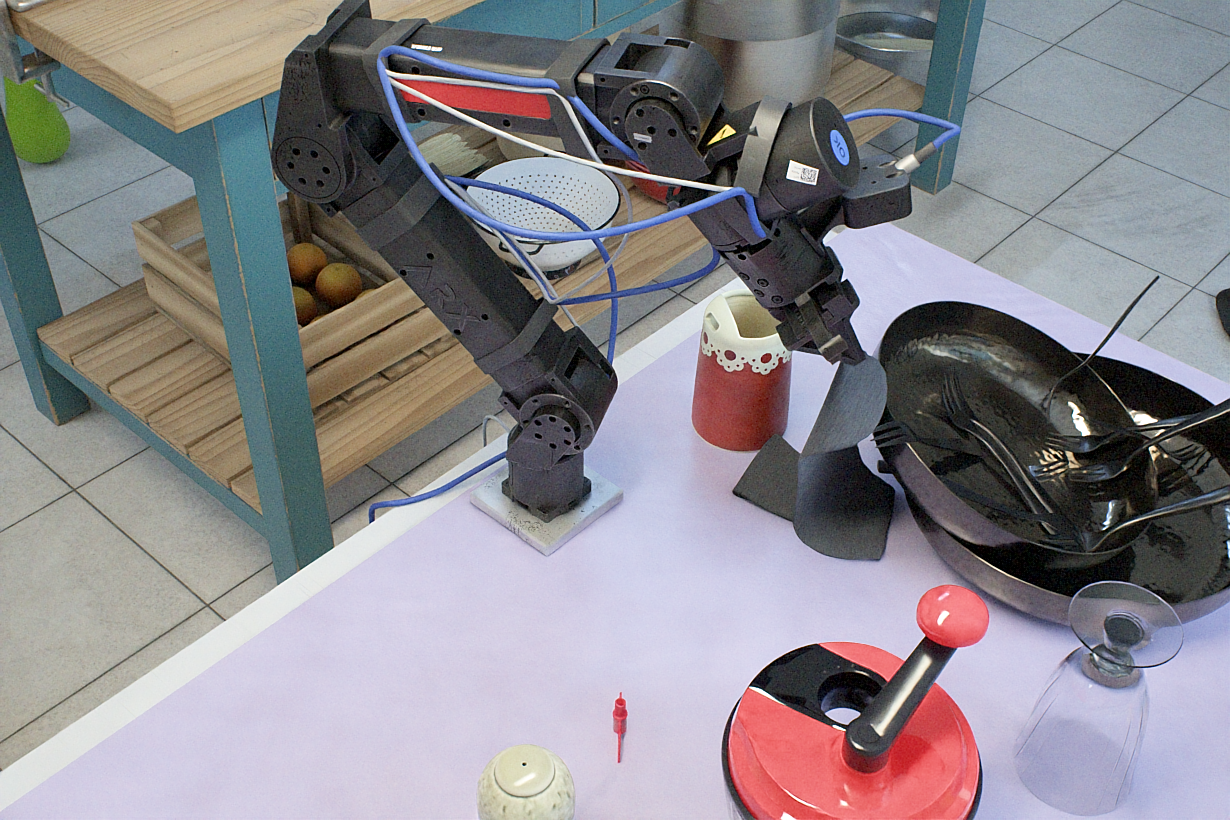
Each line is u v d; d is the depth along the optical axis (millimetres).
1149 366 1356
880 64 3155
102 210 2867
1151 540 1180
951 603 866
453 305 1058
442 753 1010
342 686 1052
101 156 3017
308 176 998
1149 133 3206
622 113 909
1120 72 3417
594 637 1092
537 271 1094
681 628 1101
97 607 2100
